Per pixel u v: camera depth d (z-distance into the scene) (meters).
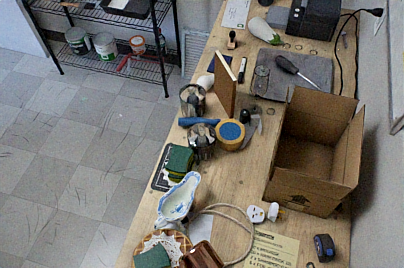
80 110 2.386
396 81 0.880
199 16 2.189
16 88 2.511
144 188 2.042
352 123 0.985
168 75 2.564
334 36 1.464
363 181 0.986
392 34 1.000
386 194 0.804
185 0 2.117
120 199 2.004
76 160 2.158
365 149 1.036
